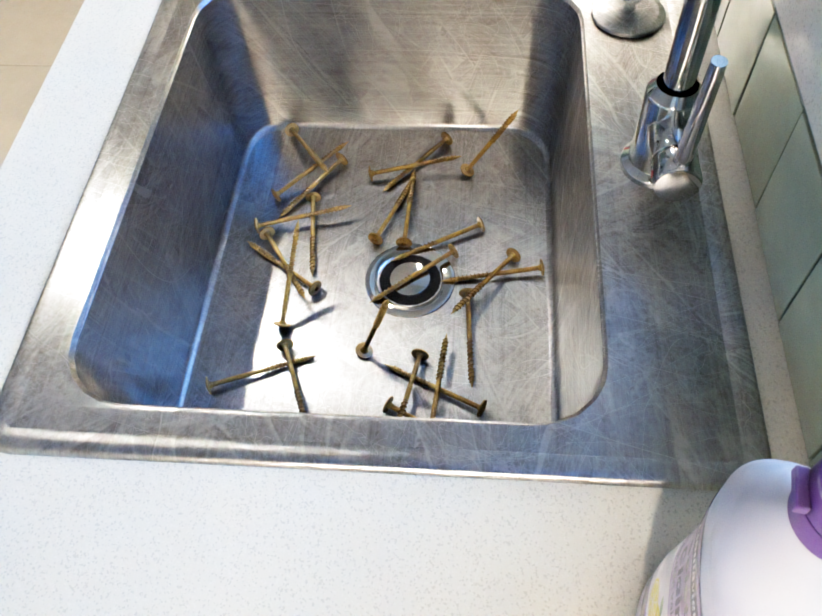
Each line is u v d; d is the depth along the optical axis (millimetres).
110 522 477
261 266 795
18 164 651
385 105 879
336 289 776
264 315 762
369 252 800
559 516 469
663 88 584
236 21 799
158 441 502
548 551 458
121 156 648
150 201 661
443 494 479
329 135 897
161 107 683
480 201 833
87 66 718
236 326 756
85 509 482
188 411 514
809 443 480
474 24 790
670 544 457
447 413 696
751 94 609
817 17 441
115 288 604
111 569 461
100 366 582
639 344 530
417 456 489
